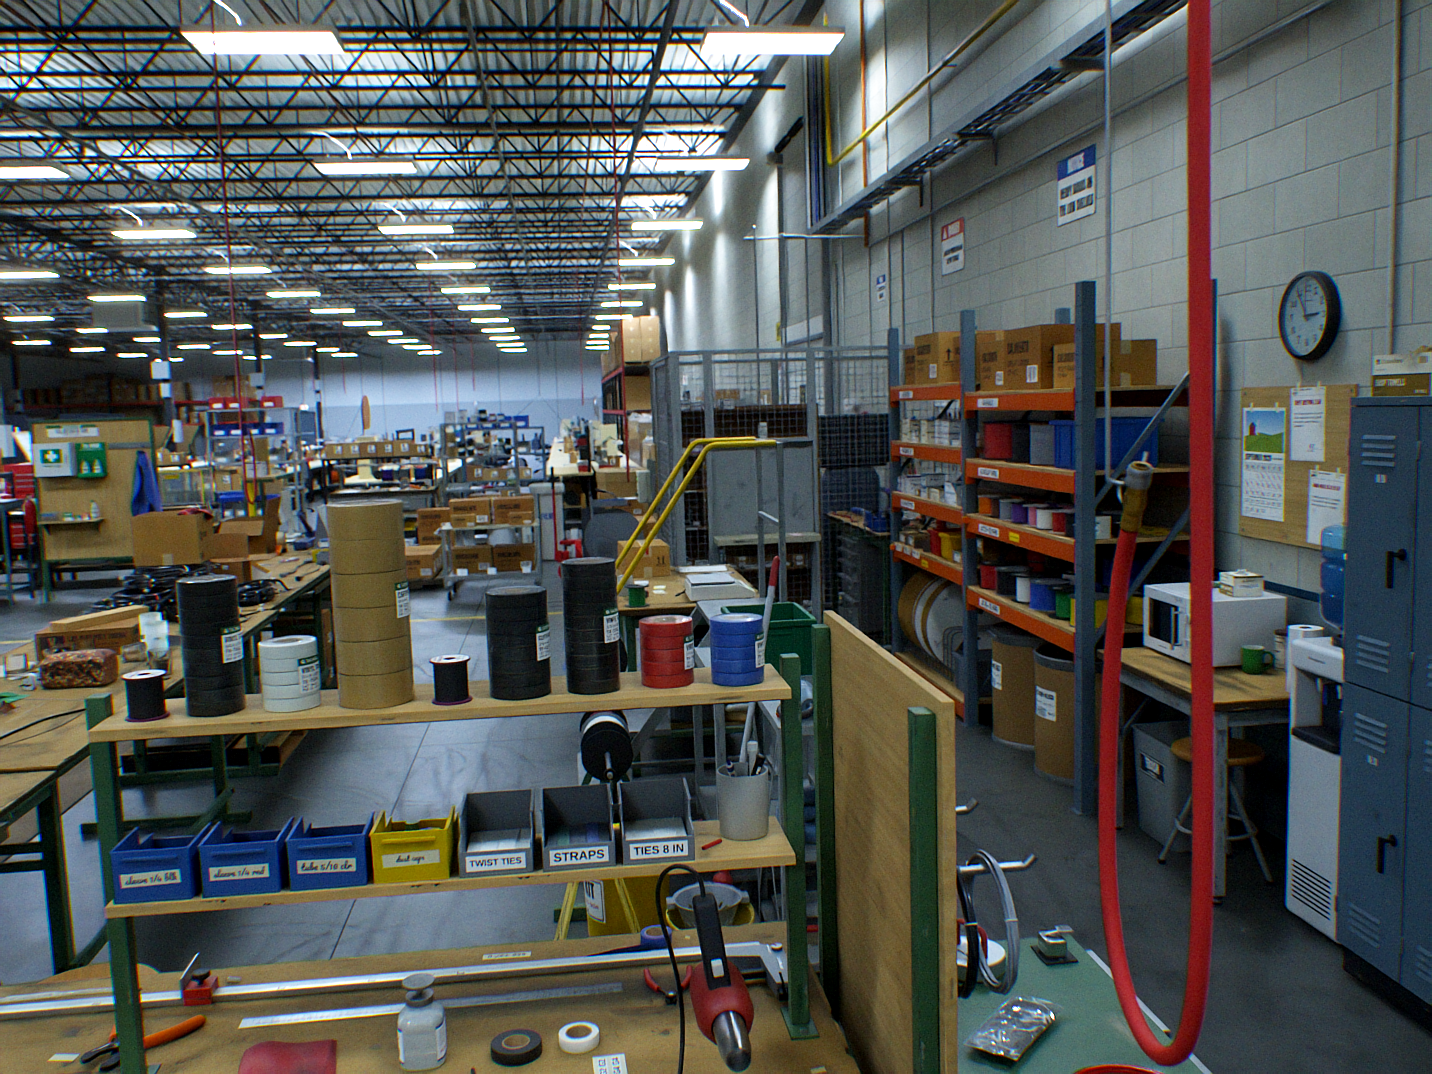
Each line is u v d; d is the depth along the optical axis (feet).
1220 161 16.917
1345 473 14.443
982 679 22.826
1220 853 14.139
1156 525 19.276
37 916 15.034
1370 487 11.638
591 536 40.190
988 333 21.947
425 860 5.674
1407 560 11.168
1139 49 19.072
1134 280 19.619
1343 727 12.220
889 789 5.914
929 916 5.184
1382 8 13.470
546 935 14.047
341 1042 6.224
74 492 41.779
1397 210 13.398
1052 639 18.234
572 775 20.161
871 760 6.251
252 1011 6.579
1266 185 15.851
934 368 23.581
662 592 21.087
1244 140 16.304
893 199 33.283
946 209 28.839
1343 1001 11.910
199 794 19.773
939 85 28.910
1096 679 18.426
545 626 5.768
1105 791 4.115
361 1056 6.081
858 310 37.745
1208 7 3.188
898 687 5.663
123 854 5.501
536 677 5.732
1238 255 16.586
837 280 40.371
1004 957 7.167
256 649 28.396
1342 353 14.471
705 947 5.446
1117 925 4.109
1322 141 14.649
